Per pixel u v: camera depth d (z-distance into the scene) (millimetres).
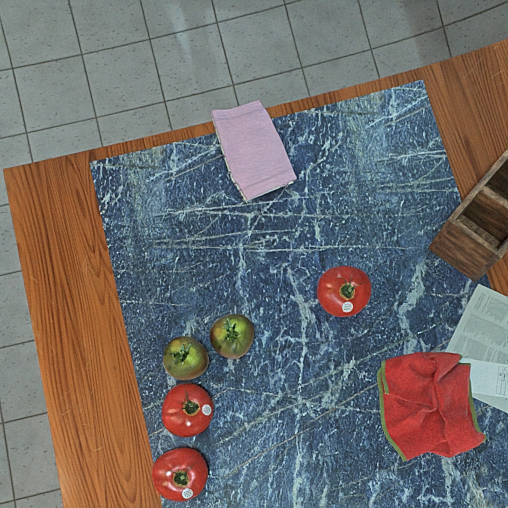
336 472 968
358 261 1042
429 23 2185
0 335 2015
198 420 945
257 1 2237
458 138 1083
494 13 2177
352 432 981
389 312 1021
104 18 2249
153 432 995
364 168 1078
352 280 976
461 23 2178
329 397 995
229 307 1035
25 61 2225
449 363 971
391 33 2186
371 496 958
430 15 2191
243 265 1050
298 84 2163
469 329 1008
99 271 1060
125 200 1085
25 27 2251
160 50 2214
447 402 959
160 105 2169
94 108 2180
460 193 1061
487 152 1075
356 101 1106
